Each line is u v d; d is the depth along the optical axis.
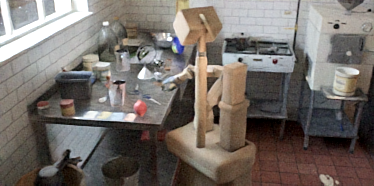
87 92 2.215
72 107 2.033
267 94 3.825
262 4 3.481
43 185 1.657
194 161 1.957
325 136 3.268
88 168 2.773
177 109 3.689
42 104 2.033
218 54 3.729
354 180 2.972
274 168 3.120
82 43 2.719
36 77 2.115
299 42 3.576
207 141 1.986
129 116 2.030
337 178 2.996
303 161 3.214
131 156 2.921
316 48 3.015
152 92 2.336
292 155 3.300
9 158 1.899
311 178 2.994
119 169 2.537
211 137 2.027
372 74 3.306
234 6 3.522
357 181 2.961
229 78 1.788
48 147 2.155
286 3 3.449
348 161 3.217
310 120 3.253
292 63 3.195
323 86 3.092
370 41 2.900
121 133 3.251
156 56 2.997
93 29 2.909
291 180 2.972
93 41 2.922
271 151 3.358
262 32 3.585
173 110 3.668
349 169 3.108
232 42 3.353
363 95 2.934
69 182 1.875
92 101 2.211
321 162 3.202
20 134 1.986
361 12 2.952
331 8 3.215
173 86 2.091
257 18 3.538
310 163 3.188
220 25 1.699
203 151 1.906
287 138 3.570
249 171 2.016
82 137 2.809
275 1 3.457
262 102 3.699
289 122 3.867
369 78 3.015
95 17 2.936
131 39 3.400
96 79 2.510
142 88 2.394
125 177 2.559
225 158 1.852
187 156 1.995
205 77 1.784
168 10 3.621
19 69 1.945
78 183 1.839
